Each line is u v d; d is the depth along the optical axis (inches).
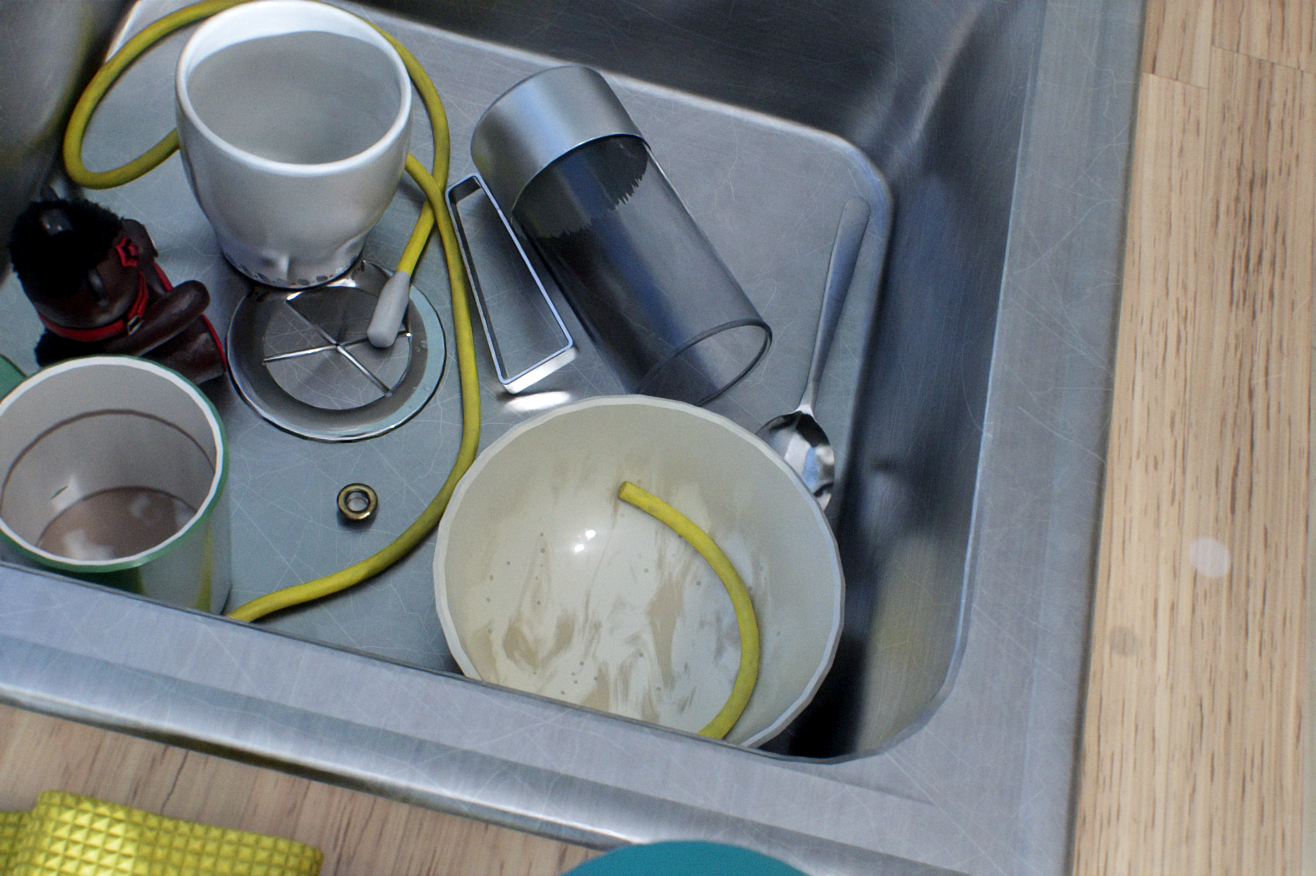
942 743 20.69
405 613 27.38
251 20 27.60
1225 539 22.79
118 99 30.98
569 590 27.77
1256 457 23.48
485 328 29.43
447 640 24.76
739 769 20.12
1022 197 24.79
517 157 29.19
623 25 32.07
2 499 24.49
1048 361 23.53
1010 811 20.43
